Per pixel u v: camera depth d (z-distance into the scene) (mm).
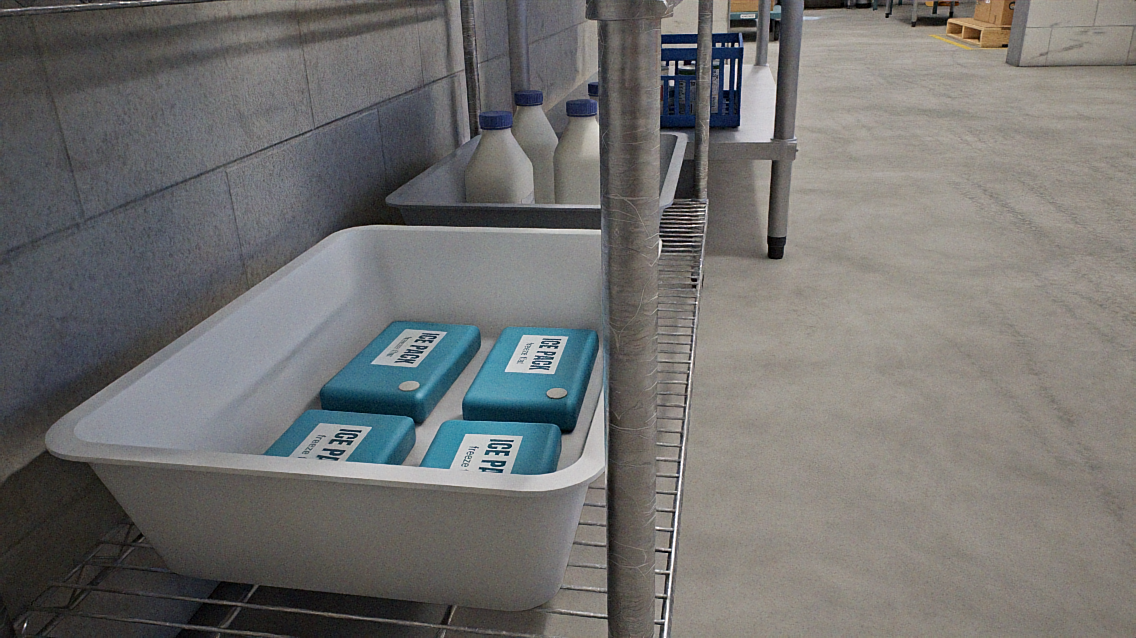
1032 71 4417
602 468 492
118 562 678
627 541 412
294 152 986
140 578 747
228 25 845
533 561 530
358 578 569
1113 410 1140
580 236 928
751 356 1334
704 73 1450
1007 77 4235
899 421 1132
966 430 1105
